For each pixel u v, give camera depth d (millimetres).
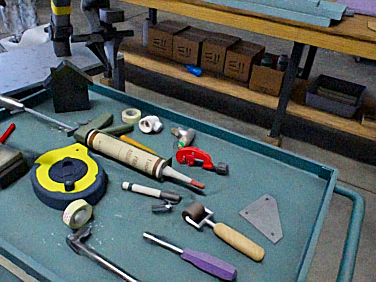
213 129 951
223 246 659
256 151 914
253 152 917
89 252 600
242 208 746
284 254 654
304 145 2425
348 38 1695
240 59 2482
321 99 2227
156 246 648
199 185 746
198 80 2508
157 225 690
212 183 805
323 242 1722
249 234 688
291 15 1771
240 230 695
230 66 2552
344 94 2477
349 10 1914
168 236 669
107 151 822
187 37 2661
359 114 2258
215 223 705
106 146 821
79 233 631
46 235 650
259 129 2556
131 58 2757
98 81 3016
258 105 2865
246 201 764
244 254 647
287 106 2277
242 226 704
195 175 824
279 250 661
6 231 651
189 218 687
